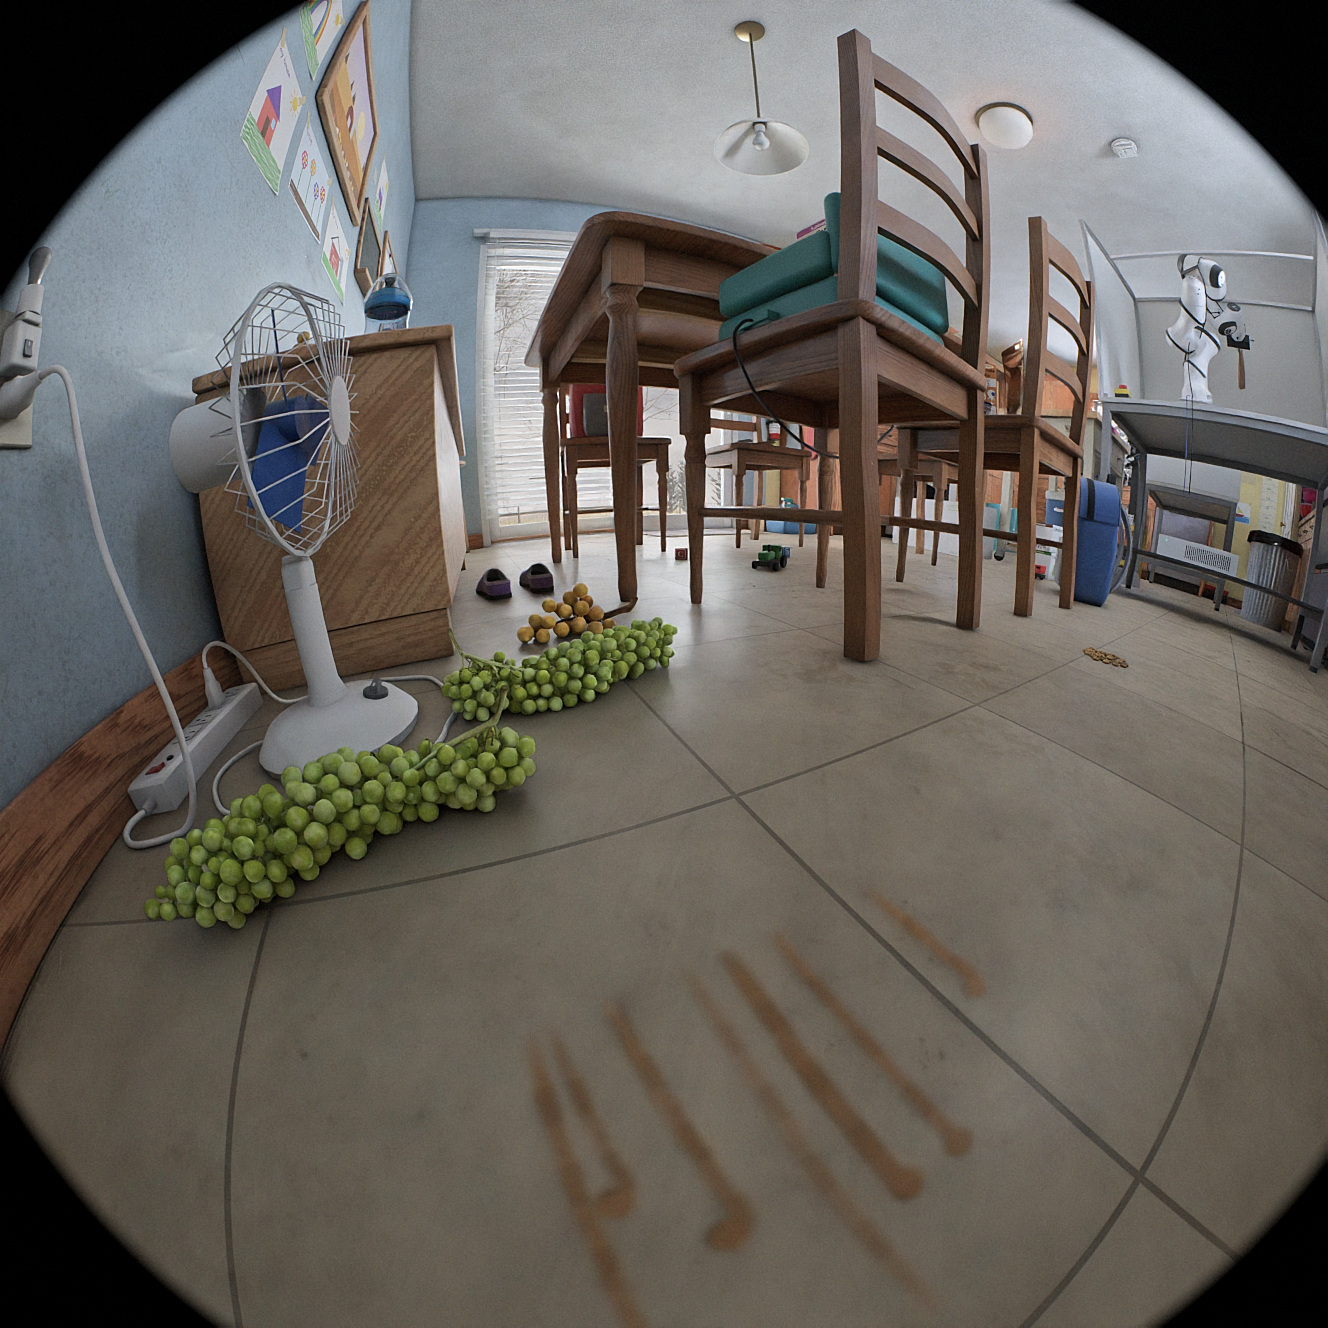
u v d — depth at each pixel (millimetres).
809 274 425
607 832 260
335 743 300
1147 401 962
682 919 201
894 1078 118
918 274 446
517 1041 136
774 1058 133
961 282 413
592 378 1284
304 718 310
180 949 121
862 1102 111
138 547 230
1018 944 163
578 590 616
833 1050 133
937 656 556
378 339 353
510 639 635
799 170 1412
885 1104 109
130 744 209
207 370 287
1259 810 188
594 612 620
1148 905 157
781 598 873
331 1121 84
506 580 914
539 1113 109
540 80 664
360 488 431
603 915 202
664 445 1522
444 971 162
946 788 289
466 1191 76
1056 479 2207
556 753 343
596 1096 118
